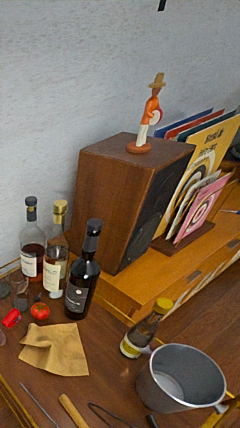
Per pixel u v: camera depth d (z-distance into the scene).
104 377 0.550
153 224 0.665
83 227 0.724
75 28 0.500
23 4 0.426
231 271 1.778
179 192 0.724
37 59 0.496
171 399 0.402
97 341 0.612
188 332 1.482
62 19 0.476
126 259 0.708
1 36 0.437
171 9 0.597
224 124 0.631
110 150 0.562
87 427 0.469
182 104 0.859
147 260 0.791
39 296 0.715
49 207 0.803
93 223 0.434
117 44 0.575
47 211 0.810
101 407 0.509
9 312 0.649
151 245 0.823
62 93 0.574
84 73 0.574
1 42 0.443
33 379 0.562
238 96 1.044
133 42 0.595
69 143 0.681
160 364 0.515
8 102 0.517
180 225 0.817
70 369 0.567
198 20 0.666
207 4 0.649
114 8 0.519
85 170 0.604
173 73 0.739
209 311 1.568
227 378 1.283
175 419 0.482
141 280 0.735
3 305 0.719
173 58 0.701
